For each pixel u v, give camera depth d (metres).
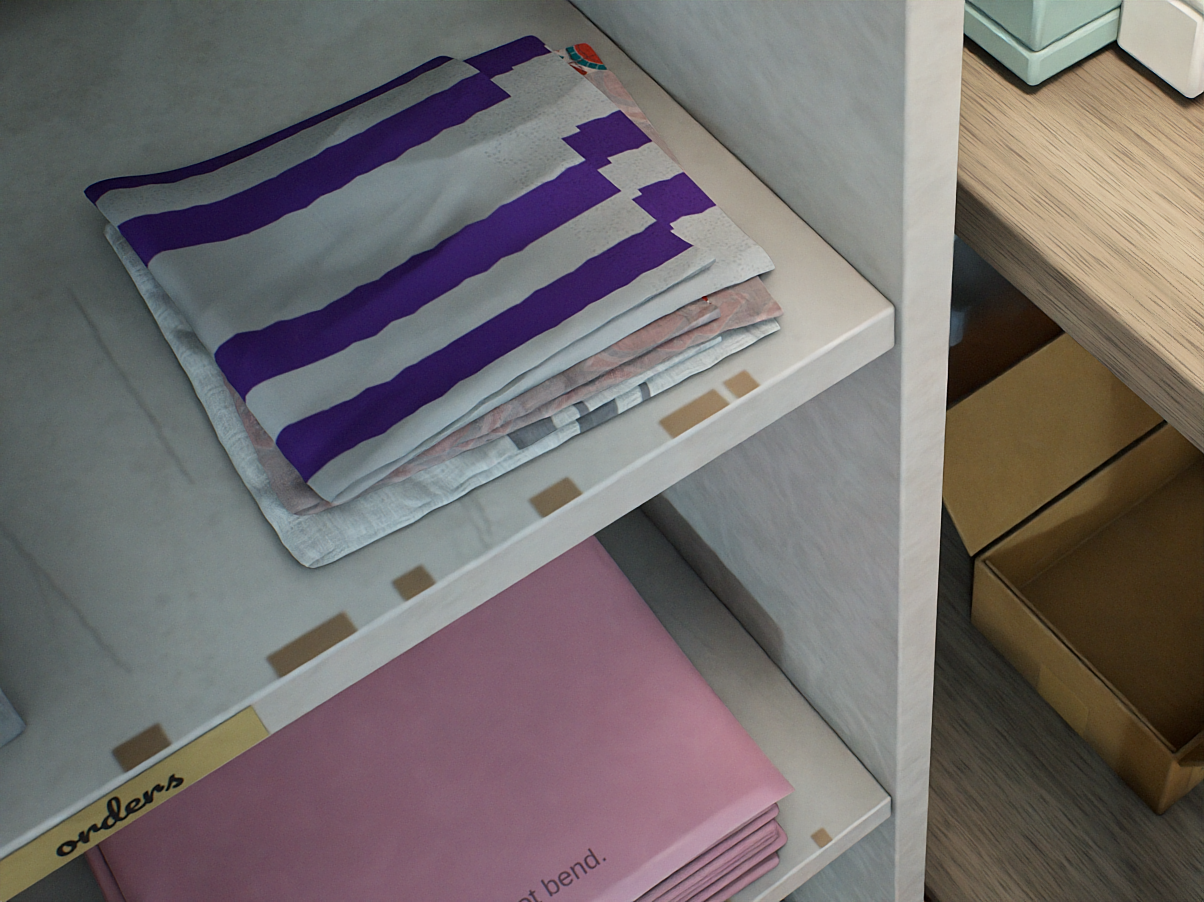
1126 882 1.154
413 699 0.829
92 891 0.837
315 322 0.554
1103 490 1.282
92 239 0.593
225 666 0.492
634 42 0.650
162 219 0.570
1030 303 1.511
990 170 0.598
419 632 0.518
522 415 0.539
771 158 0.605
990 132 0.610
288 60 0.653
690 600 0.949
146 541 0.517
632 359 0.556
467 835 0.787
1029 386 1.234
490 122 0.616
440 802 0.797
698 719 0.829
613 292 0.561
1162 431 1.287
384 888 0.771
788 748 0.895
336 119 0.621
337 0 0.676
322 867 0.776
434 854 0.781
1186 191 0.595
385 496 0.523
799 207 0.607
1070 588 1.292
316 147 0.607
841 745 0.897
